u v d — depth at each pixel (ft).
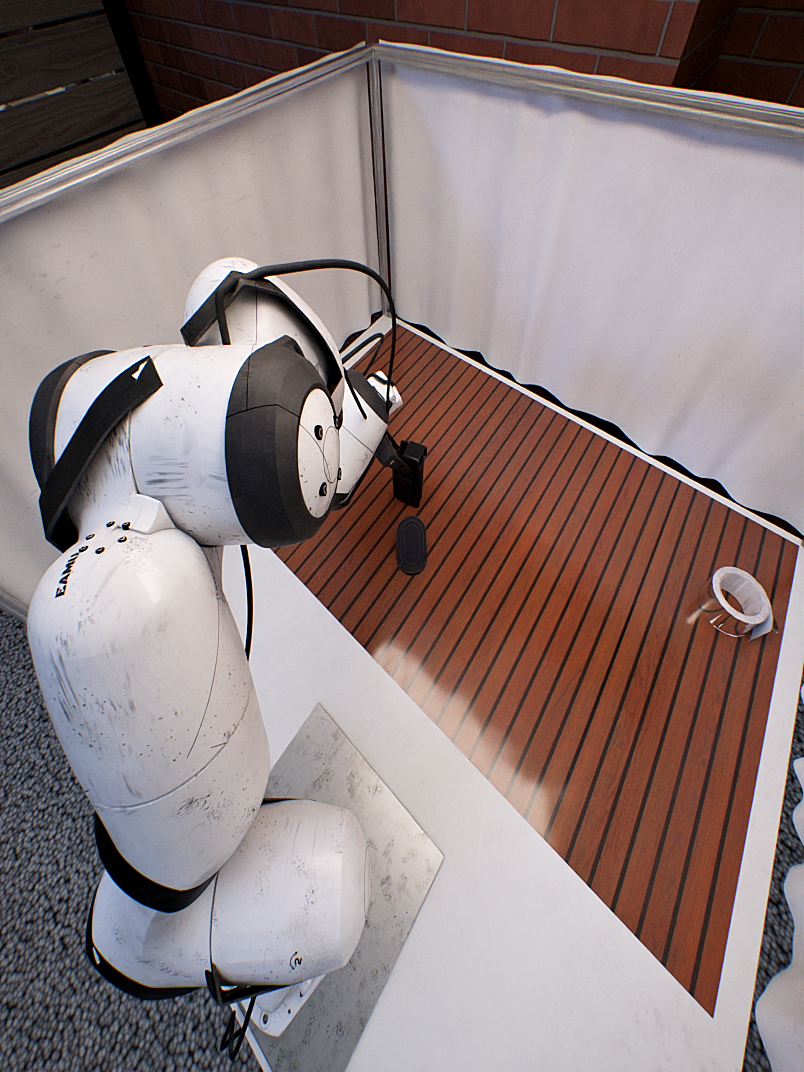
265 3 3.907
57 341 2.349
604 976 1.857
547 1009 1.813
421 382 4.029
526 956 1.903
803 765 2.181
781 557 2.877
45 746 5.108
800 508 2.916
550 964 1.886
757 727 2.339
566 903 1.992
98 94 5.741
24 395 2.342
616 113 2.450
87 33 5.419
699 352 2.804
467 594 2.847
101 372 0.773
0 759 5.056
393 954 1.902
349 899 1.047
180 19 4.844
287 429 0.704
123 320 2.587
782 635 2.599
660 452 3.388
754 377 2.666
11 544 2.613
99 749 0.652
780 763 2.247
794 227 2.210
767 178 2.167
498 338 3.886
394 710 2.484
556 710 2.436
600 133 2.563
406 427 3.718
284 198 3.185
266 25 4.032
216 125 2.459
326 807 1.205
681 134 2.310
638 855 2.070
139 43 5.673
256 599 2.909
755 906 1.954
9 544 2.602
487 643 2.663
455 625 2.736
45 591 0.627
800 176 2.099
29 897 4.344
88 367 0.803
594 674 2.532
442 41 3.015
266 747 0.984
